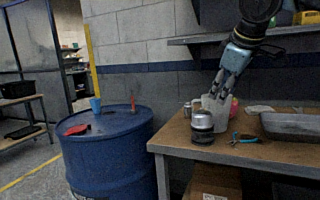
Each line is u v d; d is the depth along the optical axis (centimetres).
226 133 75.1
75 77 614.1
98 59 146.7
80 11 628.4
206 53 112.0
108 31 136.1
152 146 72.1
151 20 120.6
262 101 106.4
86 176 90.3
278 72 99.5
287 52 95.5
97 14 136.1
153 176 110.0
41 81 338.9
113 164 89.2
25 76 354.5
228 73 50.6
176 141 71.8
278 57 38.1
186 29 113.0
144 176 100.3
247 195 113.2
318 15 64.9
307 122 77.6
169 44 84.0
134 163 94.8
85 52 654.2
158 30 120.5
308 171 51.9
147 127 100.5
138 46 129.4
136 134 93.2
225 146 65.2
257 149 61.7
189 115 93.7
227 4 100.7
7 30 335.9
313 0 24.6
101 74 149.6
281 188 97.8
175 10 112.8
